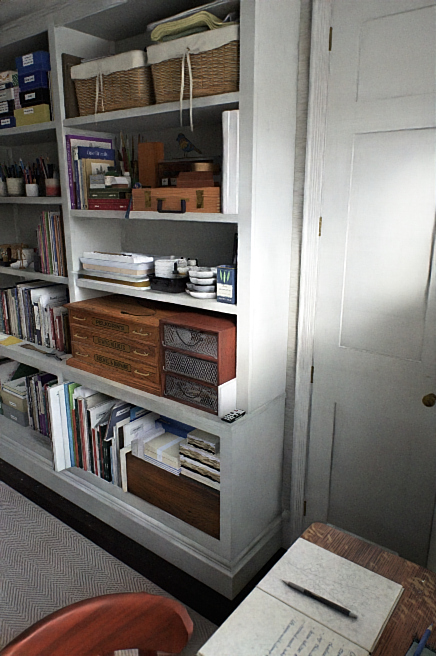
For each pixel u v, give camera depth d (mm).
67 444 2185
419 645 714
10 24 1989
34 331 2428
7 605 1700
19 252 2395
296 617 798
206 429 1655
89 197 1949
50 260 2230
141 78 1678
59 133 1956
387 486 1670
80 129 2008
